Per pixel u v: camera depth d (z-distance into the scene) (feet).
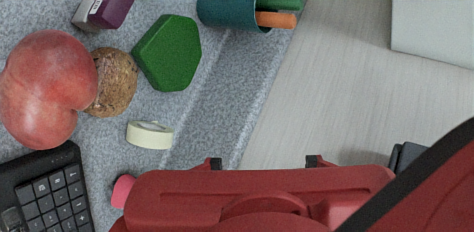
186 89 1.363
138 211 0.566
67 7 0.750
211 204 0.612
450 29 0.919
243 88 1.346
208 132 1.313
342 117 1.197
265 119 1.323
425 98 1.087
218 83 1.410
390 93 1.158
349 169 0.714
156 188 0.663
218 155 1.246
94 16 0.699
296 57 1.405
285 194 0.553
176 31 1.118
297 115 1.276
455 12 0.833
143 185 0.674
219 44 1.495
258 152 1.268
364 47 1.295
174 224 0.540
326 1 1.493
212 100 1.380
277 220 0.395
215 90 1.399
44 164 0.736
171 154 1.333
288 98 1.327
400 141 1.062
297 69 1.374
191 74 1.263
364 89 1.211
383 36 1.281
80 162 0.863
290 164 1.195
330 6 1.468
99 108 0.879
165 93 1.248
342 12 1.424
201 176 0.721
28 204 0.680
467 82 1.030
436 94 1.073
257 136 1.302
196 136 1.327
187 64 1.224
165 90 1.148
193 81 1.393
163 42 1.074
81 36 0.829
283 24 1.135
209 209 0.577
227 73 1.417
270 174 0.718
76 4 0.776
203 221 0.541
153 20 1.085
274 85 1.382
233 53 1.459
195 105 1.404
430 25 0.966
